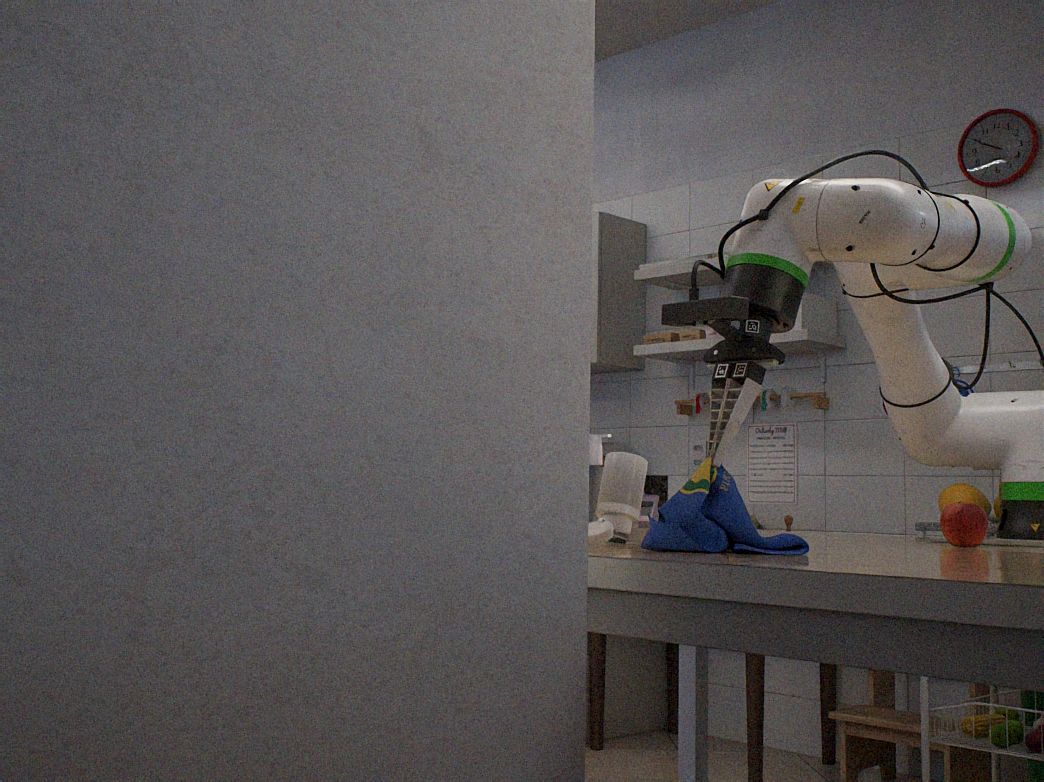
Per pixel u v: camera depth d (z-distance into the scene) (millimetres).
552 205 1135
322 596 914
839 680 4054
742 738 4310
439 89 1037
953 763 3361
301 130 927
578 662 1122
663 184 4816
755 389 1415
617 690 4360
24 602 749
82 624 776
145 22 836
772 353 1391
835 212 1395
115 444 800
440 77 1039
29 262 765
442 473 1012
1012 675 903
